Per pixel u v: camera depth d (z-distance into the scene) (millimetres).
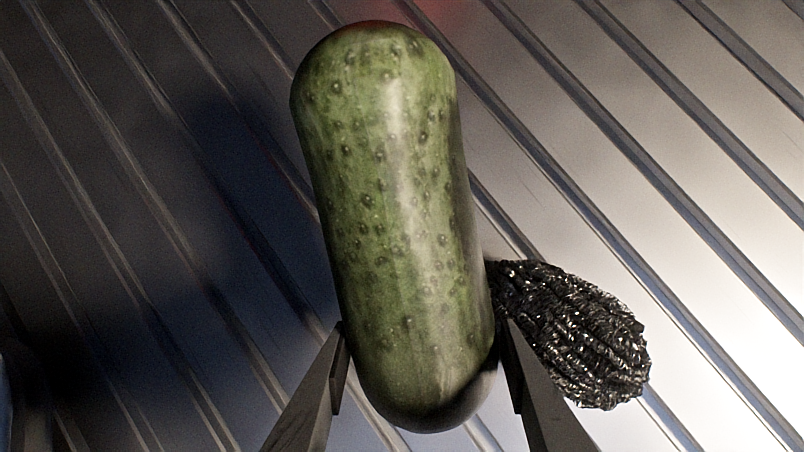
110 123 353
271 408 291
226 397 296
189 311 309
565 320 190
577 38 295
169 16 351
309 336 294
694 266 266
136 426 305
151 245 320
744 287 260
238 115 325
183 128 343
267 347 297
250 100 324
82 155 339
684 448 264
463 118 299
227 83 343
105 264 323
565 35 297
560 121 289
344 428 282
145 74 355
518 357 157
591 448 122
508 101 296
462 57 306
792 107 281
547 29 299
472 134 297
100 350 322
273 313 300
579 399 200
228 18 337
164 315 311
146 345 310
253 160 317
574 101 291
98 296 320
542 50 303
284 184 311
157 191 325
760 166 270
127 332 313
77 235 330
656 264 269
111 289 320
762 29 279
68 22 358
